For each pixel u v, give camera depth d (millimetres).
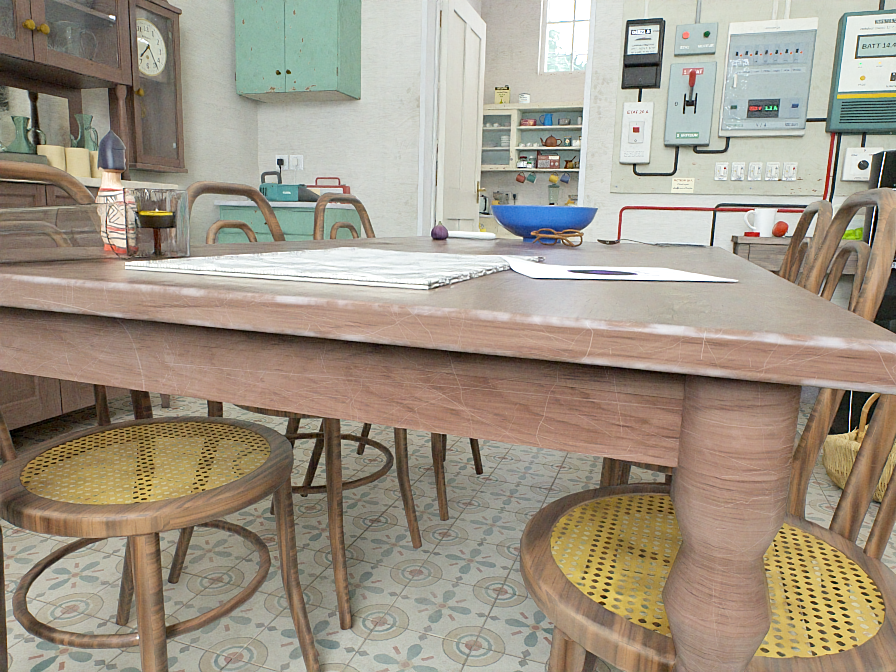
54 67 2298
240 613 1346
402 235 3684
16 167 965
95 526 765
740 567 420
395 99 3576
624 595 638
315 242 1338
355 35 3522
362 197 3731
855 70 2746
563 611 613
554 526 776
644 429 439
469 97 4185
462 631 1308
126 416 2608
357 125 3674
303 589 1439
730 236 3118
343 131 3709
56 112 2590
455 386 481
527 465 2211
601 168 3269
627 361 373
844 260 1121
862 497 778
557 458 2284
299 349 521
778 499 406
